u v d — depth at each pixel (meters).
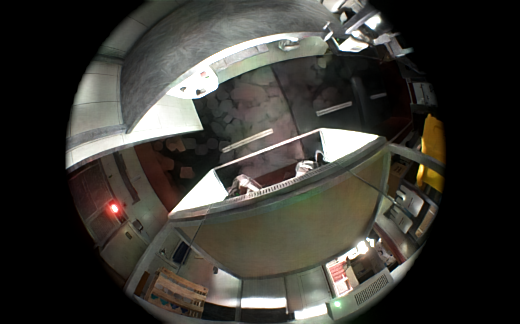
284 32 0.255
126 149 1.397
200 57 0.289
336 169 0.406
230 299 0.575
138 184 1.525
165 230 0.440
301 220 0.505
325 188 0.406
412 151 0.175
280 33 0.258
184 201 0.744
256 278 0.747
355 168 0.381
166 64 0.284
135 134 0.467
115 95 0.268
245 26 0.249
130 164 1.444
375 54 0.761
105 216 0.352
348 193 0.463
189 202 0.814
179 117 1.028
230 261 0.659
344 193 0.462
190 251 1.544
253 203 0.469
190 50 0.275
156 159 2.266
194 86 0.505
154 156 2.222
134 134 0.459
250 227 0.519
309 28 0.236
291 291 0.598
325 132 1.191
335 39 0.470
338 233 0.562
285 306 0.399
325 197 0.465
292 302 0.450
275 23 0.240
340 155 1.020
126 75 0.260
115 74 0.207
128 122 0.348
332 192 0.458
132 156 1.539
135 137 0.465
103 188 0.470
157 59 0.269
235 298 0.591
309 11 0.189
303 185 0.426
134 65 0.251
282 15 0.220
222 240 0.564
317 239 0.565
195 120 1.363
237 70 1.479
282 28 0.248
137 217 1.192
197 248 0.585
